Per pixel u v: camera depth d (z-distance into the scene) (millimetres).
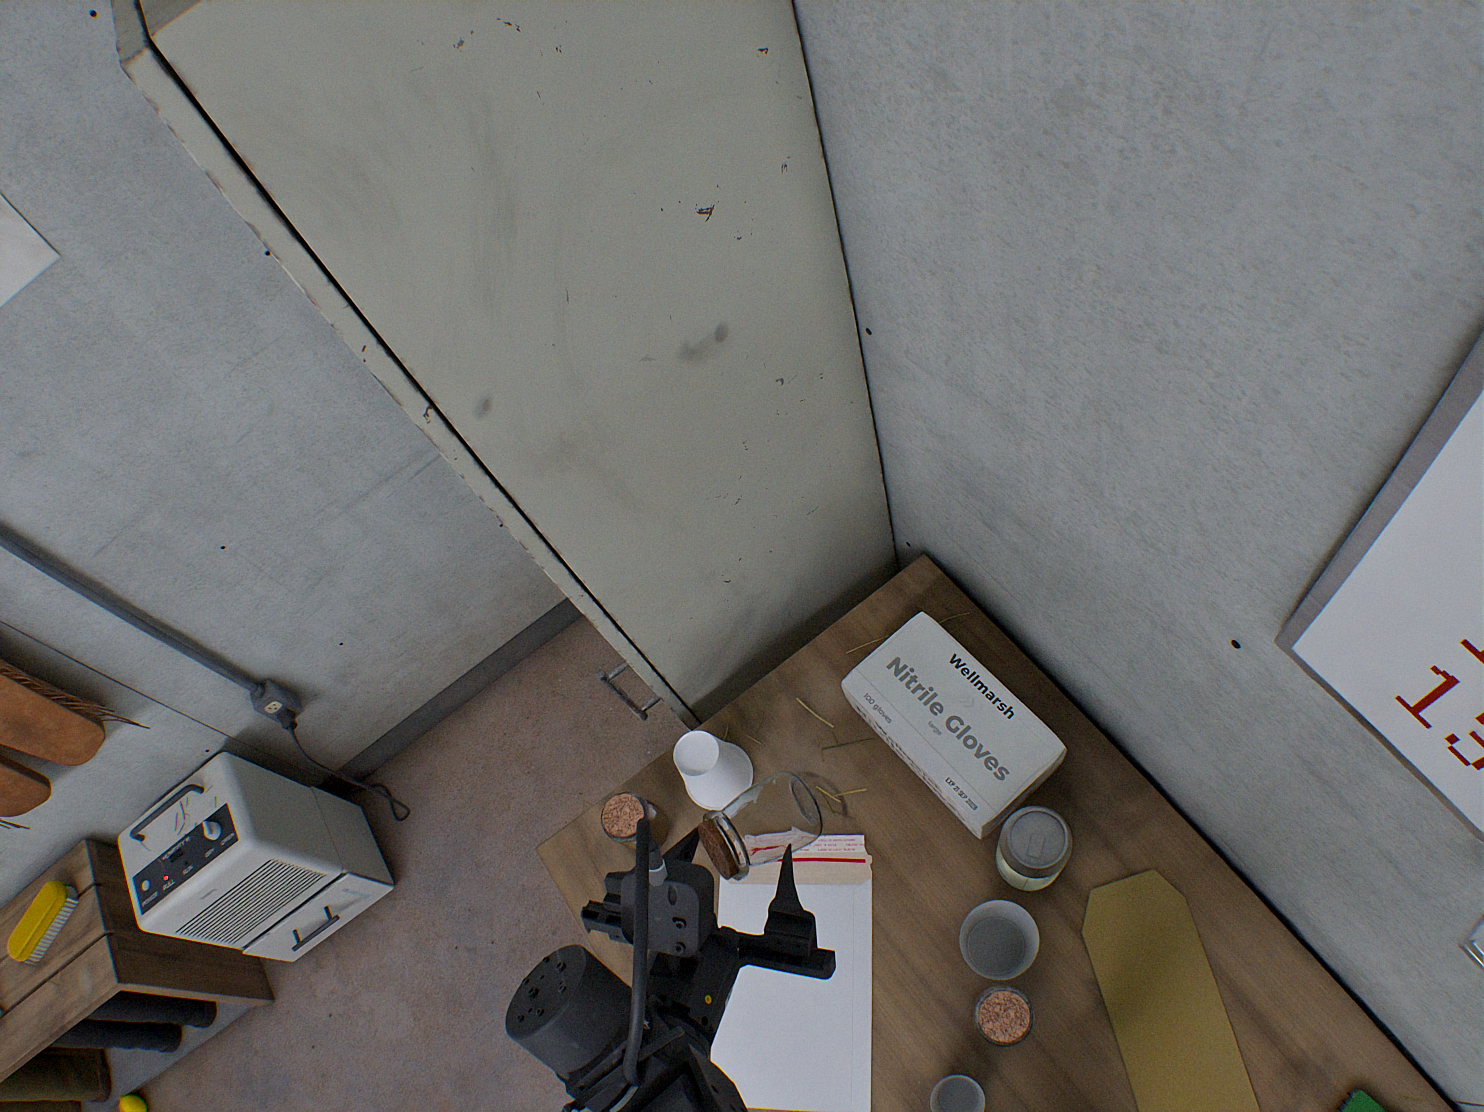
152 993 1526
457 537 1737
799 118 582
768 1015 819
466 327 547
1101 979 762
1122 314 458
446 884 1905
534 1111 1619
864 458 944
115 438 1154
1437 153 243
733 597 982
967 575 971
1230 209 344
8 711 1220
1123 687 781
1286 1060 683
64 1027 1403
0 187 842
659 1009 471
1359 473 370
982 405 679
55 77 806
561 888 931
